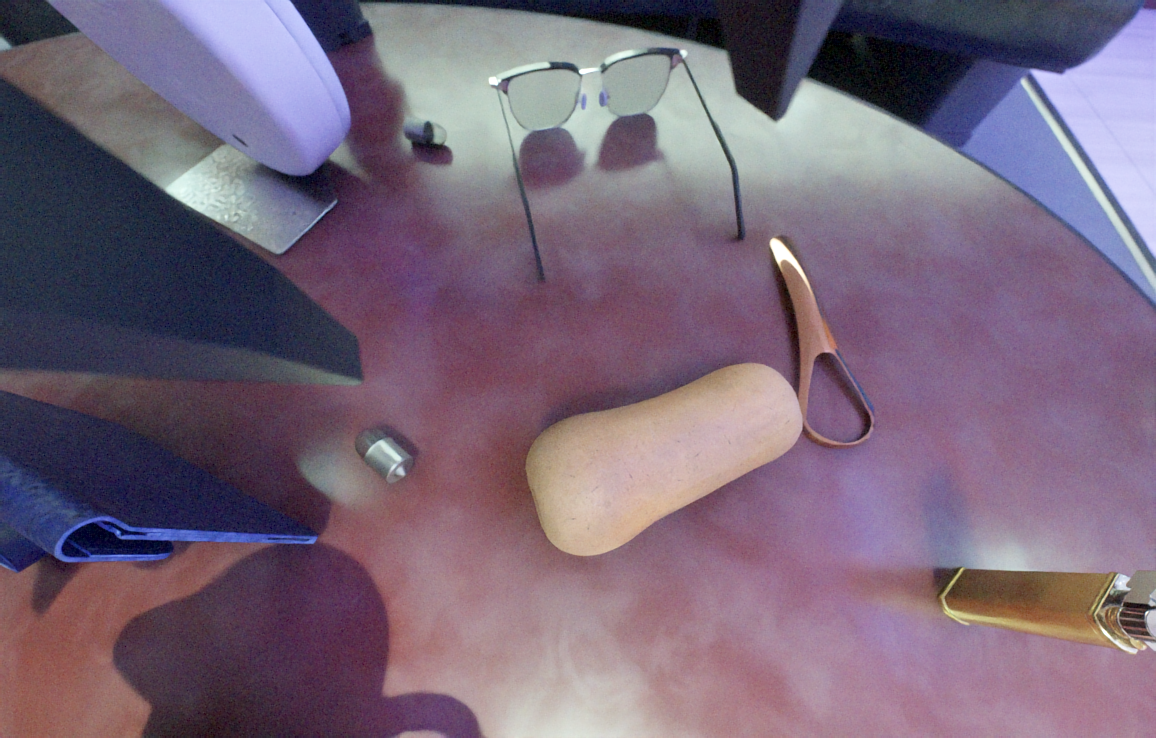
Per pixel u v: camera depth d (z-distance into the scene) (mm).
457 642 179
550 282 258
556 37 367
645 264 264
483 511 202
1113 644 125
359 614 183
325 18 337
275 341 54
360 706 169
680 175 297
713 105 330
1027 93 1195
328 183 288
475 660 177
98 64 349
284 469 209
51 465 116
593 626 182
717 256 267
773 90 56
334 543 195
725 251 269
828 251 270
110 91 334
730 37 58
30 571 188
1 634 177
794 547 196
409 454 213
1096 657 177
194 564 191
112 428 200
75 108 325
